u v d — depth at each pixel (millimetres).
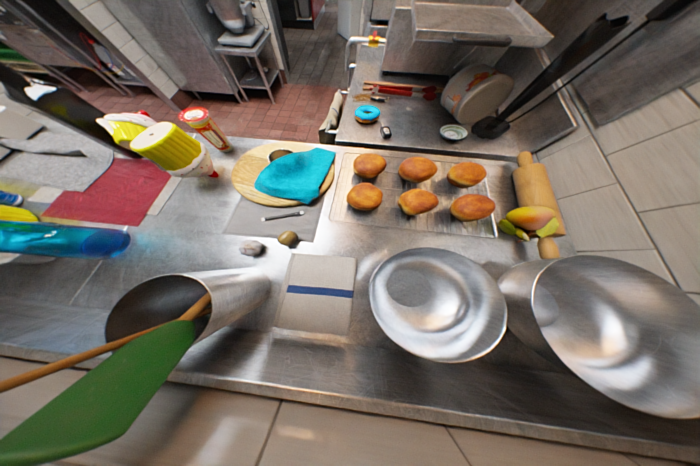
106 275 330
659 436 169
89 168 427
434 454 145
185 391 178
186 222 376
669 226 269
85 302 311
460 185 380
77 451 79
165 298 222
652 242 281
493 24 396
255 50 1422
